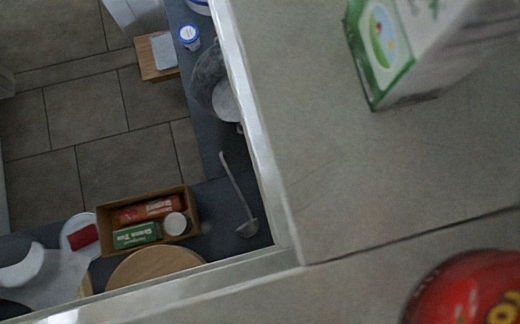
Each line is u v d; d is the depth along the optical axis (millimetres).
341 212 256
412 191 260
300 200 258
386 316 241
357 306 242
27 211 2037
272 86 278
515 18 163
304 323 240
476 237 253
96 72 2231
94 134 2141
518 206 267
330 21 291
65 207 2043
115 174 2087
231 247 1162
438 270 236
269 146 269
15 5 2335
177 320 240
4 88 2113
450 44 175
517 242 252
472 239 252
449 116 273
